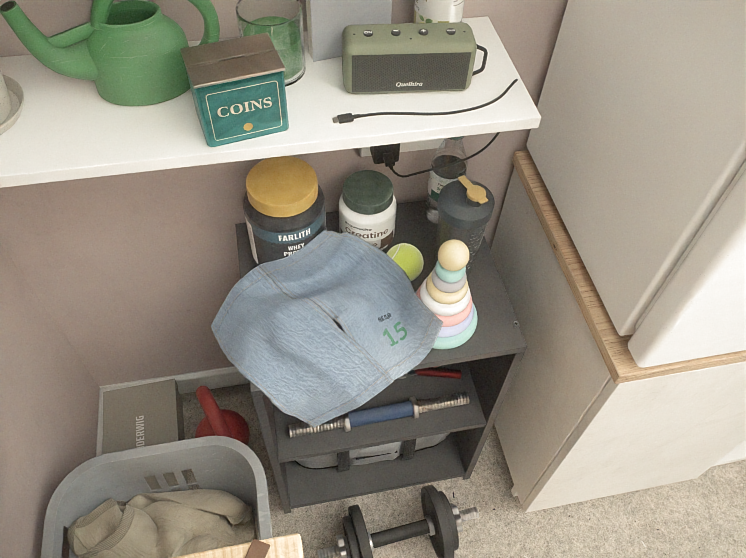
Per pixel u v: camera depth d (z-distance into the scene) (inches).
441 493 54.61
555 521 58.08
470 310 39.27
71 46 29.55
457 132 31.65
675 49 27.42
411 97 32.51
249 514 48.13
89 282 48.91
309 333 38.82
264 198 37.71
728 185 26.18
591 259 37.46
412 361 39.43
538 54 40.11
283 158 39.75
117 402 59.08
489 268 44.11
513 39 38.84
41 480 45.02
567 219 39.81
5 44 32.92
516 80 33.41
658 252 30.73
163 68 30.19
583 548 56.77
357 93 32.26
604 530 57.75
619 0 31.01
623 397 37.86
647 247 31.59
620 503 59.24
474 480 60.05
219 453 46.63
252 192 37.96
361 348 38.92
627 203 32.82
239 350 39.89
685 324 30.76
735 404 43.11
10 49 33.18
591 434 42.16
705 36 25.50
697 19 25.82
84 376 57.22
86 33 29.06
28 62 33.15
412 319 39.72
